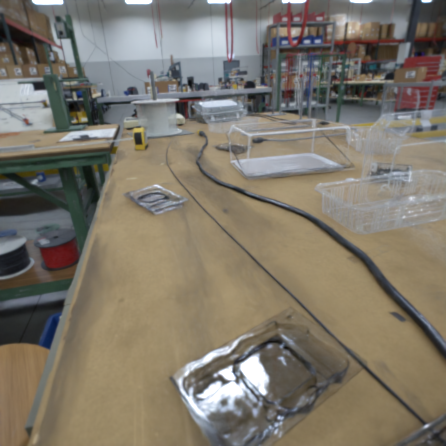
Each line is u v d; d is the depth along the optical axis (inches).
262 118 66.02
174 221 19.28
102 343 10.41
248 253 15.15
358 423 7.62
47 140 52.76
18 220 109.67
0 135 62.05
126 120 61.24
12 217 112.58
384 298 11.77
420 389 8.35
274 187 24.27
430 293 11.89
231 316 11.29
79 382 9.08
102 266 14.88
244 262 14.57
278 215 19.32
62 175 48.86
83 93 127.61
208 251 15.68
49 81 58.12
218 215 19.79
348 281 12.84
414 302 11.48
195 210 20.75
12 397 23.84
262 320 11.02
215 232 17.60
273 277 13.22
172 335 10.58
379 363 9.16
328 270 13.63
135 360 9.70
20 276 57.87
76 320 11.51
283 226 17.86
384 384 8.44
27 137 57.41
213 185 25.51
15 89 119.42
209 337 10.42
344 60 148.77
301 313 11.25
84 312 11.90
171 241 16.87
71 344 10.44
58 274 57.84
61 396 8.69
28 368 26.27
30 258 63.49
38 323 60.71
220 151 37.56
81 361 9.77
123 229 18.58
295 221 18.40
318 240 16.14
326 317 11.00
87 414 8.18
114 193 24.90
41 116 111.16
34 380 25.16
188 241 16.77
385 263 13.90
